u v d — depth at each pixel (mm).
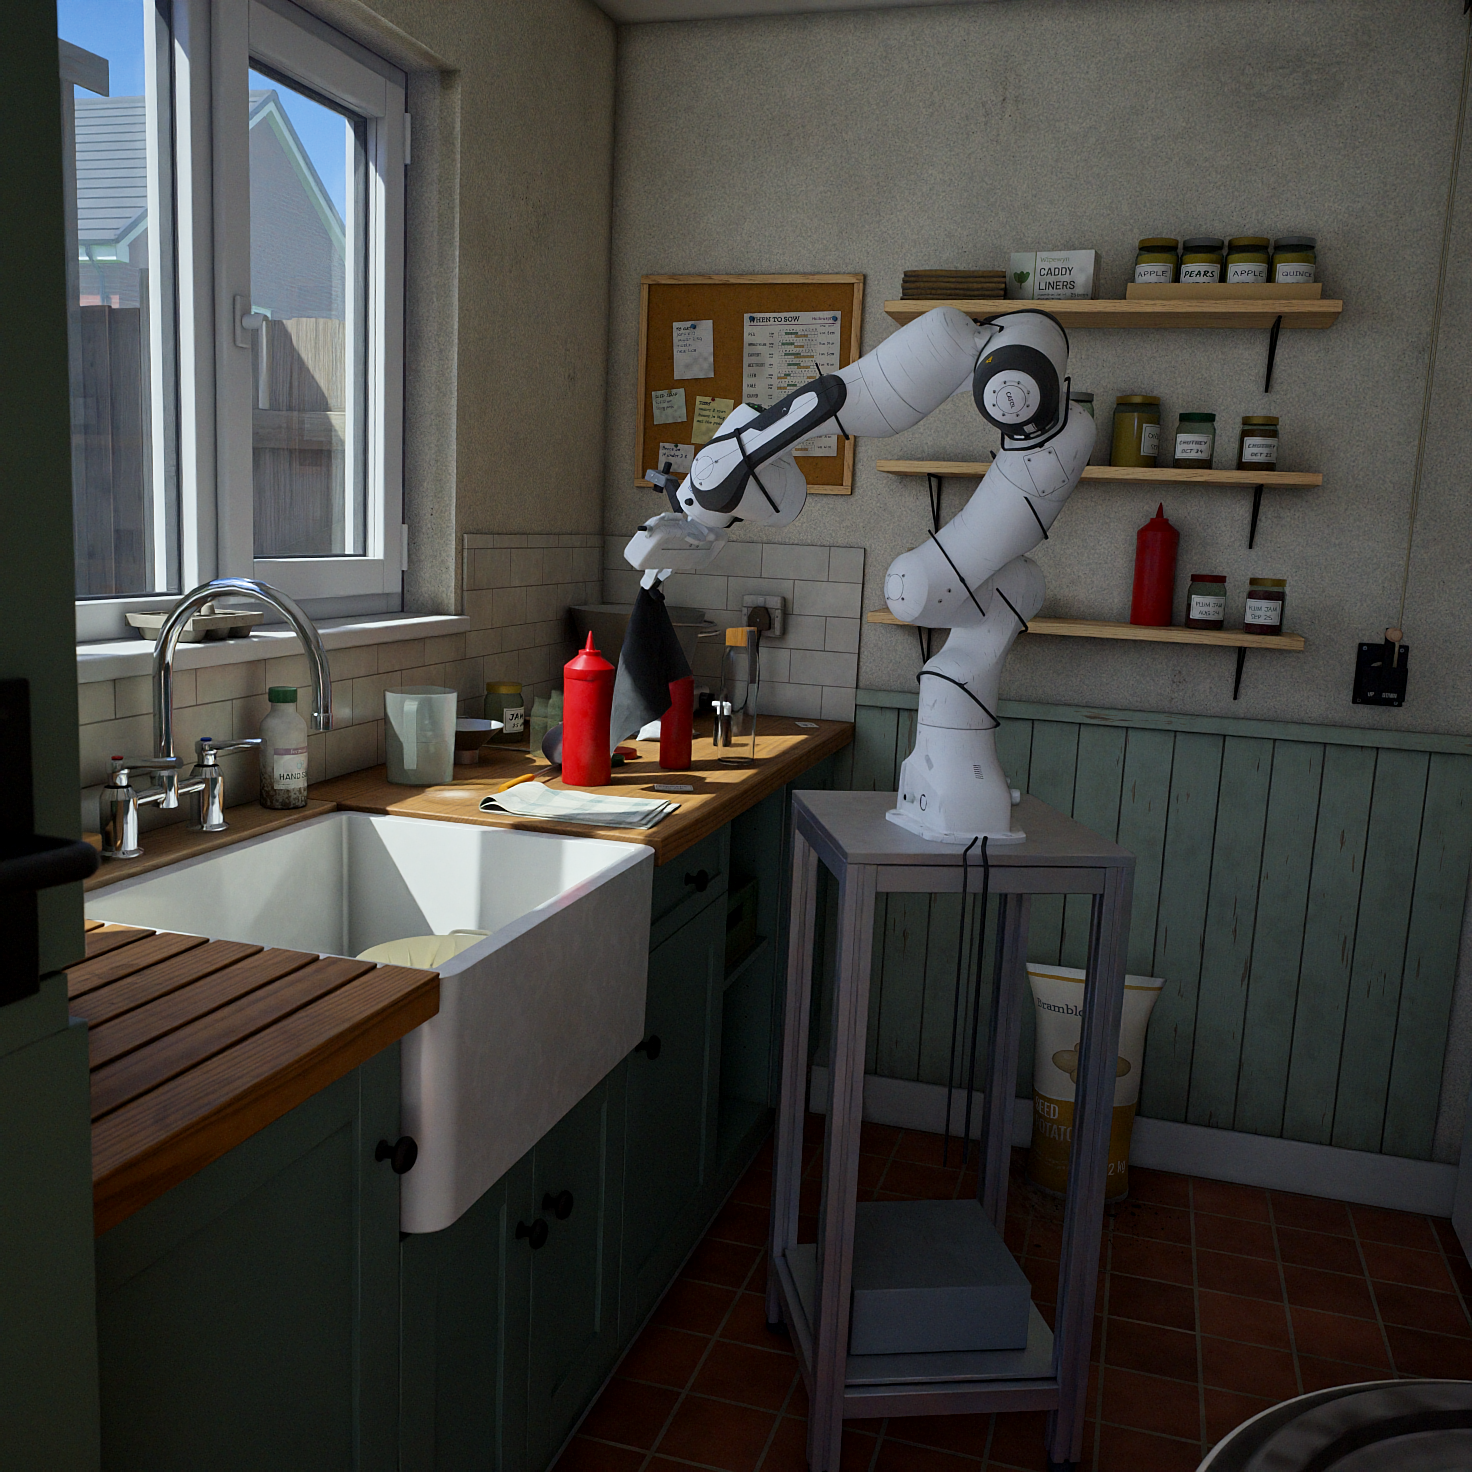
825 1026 3143
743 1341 2275
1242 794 2814
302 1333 1194
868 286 2896
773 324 2955
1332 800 2766
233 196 1948
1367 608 2706
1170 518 2788
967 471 2705
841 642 3009
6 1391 669
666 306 3019
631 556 2008
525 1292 1639
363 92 2230
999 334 1735
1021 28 2742
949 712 1941
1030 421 1700
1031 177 2775
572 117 2795
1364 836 2758
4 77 600
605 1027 1712
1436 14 2536
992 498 1831
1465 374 2602
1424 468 2644
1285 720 2778
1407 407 2638
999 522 1835
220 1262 1073
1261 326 2663
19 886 566
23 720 635
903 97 2824
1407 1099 2803
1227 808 2826
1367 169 2602
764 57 2893
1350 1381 2240
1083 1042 1905
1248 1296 2479
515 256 2610
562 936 1548
